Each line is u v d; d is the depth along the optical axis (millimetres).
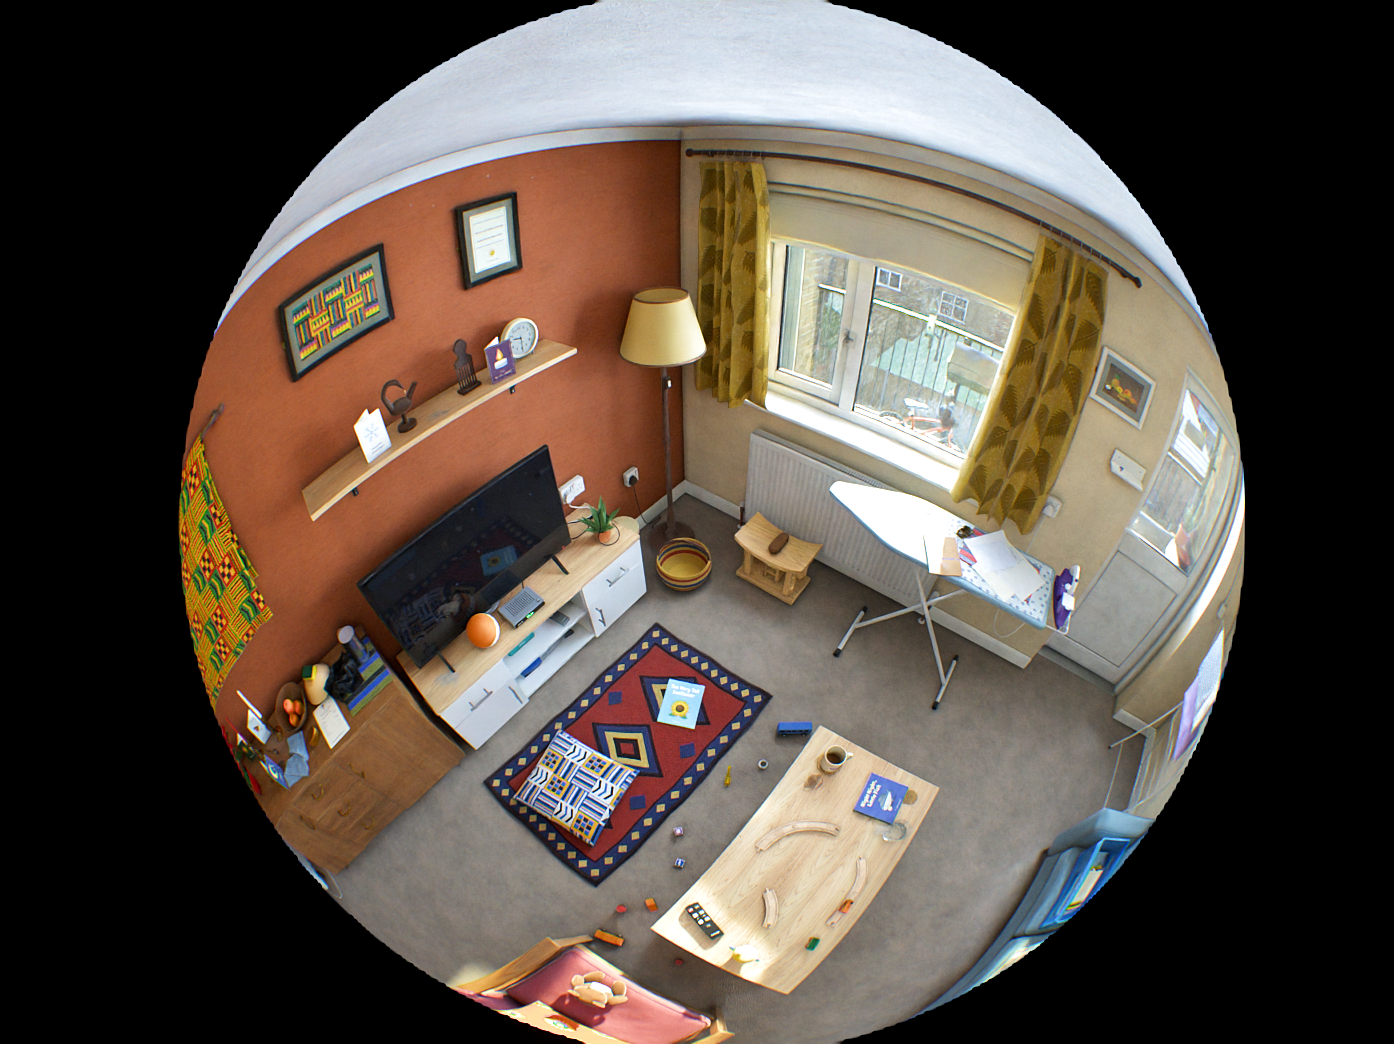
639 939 1374
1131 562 1759
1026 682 2255
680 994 1136
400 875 1350
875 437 2343
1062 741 1931
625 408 2515
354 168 421
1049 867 1206
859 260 1791
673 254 2222
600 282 1952
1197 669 1274
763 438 2563
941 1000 692
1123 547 1755
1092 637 2142
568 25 156
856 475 2356
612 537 2376
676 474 3224
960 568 1733
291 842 721
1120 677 2048
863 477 2347
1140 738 1747
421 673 1757
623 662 2419
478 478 1906
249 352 733
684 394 2867
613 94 641
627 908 1494
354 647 1372
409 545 1479
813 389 2487
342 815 1135
